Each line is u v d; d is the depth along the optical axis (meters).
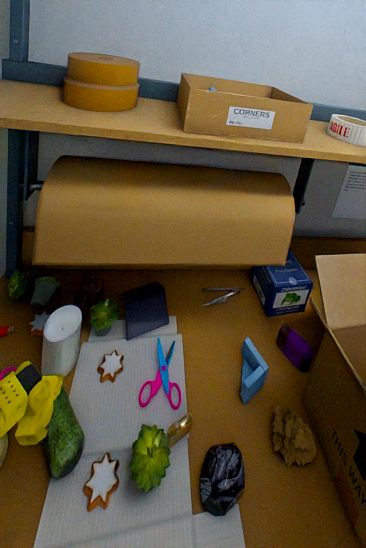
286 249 0.591
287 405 0.583
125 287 0.782
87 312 0.679
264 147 0.495
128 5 0.683
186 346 0.660
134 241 0.521
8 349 0.592
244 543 0.410
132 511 0.419
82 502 0.419
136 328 0.663
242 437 0.523
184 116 0.491
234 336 0.703
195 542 0.403
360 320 0.578
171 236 0.533
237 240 0.563
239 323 0.739
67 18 0.667
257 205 0.573
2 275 0.752
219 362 0.639
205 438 0.513
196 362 0.631
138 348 0.636
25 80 0.626
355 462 0.451
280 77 0.802
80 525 0.400
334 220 0.975
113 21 0.686
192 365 0.624
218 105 0.486
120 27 0.693
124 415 0.522
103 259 0.516
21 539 0.383
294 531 0.430
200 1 0.710
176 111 0.611
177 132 0.478
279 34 0.769
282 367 0.653
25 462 0.448
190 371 0.612
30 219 0.778
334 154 0.526
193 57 0.743
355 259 0.640
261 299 0.812
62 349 0.541
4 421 0.340
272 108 0.510
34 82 0.631
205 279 0.856
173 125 0.512
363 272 0.631
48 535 0.388
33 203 0.768
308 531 0.432
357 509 0.439
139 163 0.591
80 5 0.665
